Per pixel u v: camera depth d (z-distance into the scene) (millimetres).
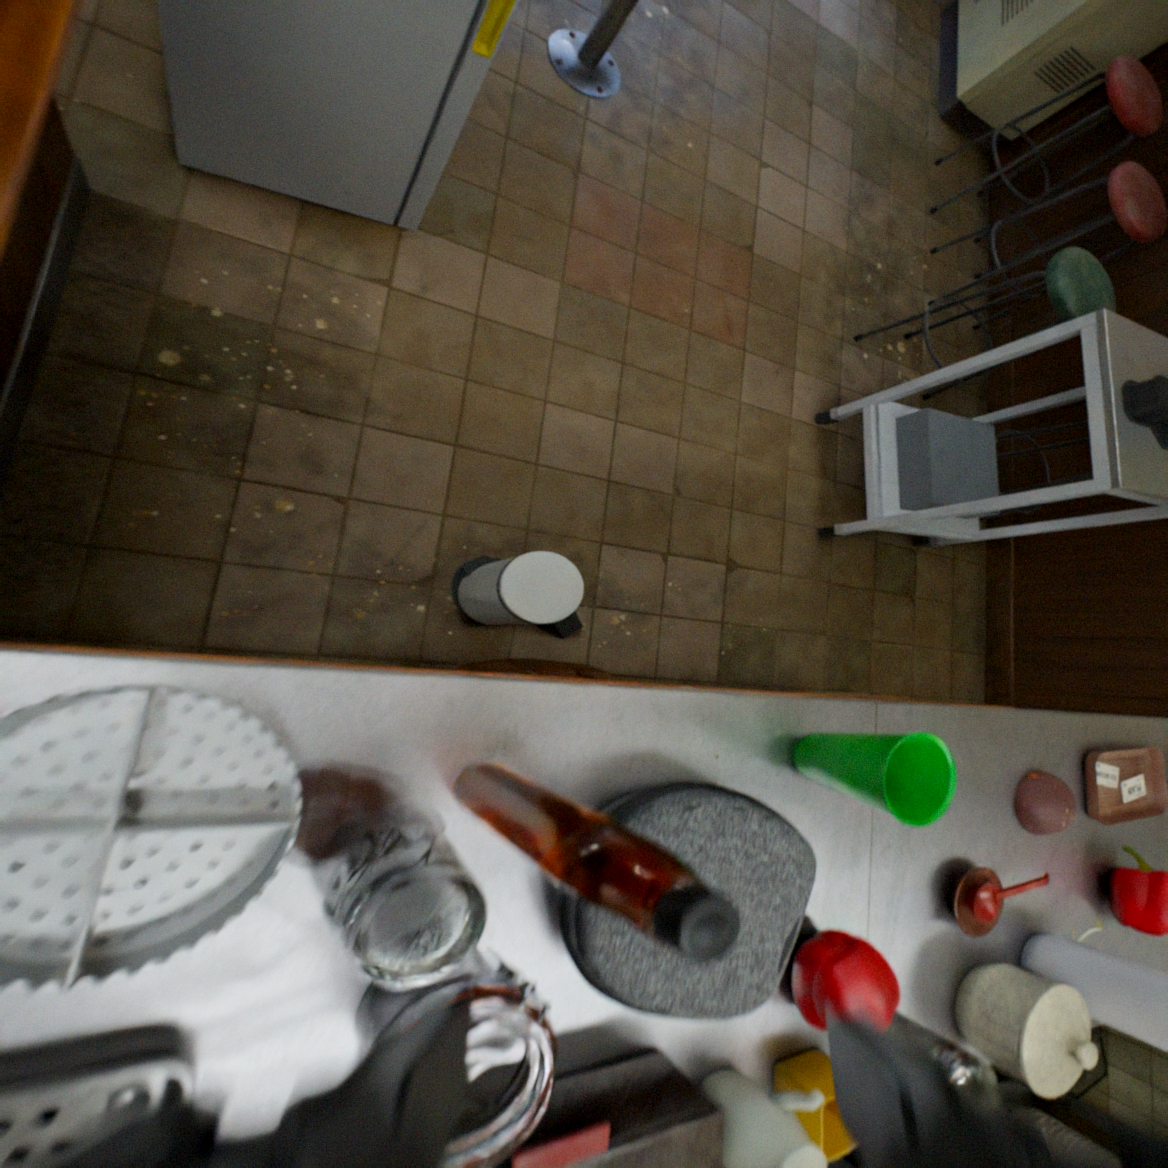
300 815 352
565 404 1601
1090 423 1349
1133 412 1327
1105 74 2024
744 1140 434
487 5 924
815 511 1976
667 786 461
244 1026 355
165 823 332
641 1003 412
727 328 1883
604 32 1618
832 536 1974
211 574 1206
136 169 1216
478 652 1431
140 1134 76
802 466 1970
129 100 1223
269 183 1291
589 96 1733
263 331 1291
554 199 1648
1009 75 2314
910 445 1805
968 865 658
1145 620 1923
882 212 2292
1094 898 759
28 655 329
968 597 2294
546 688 460
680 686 902
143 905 337
